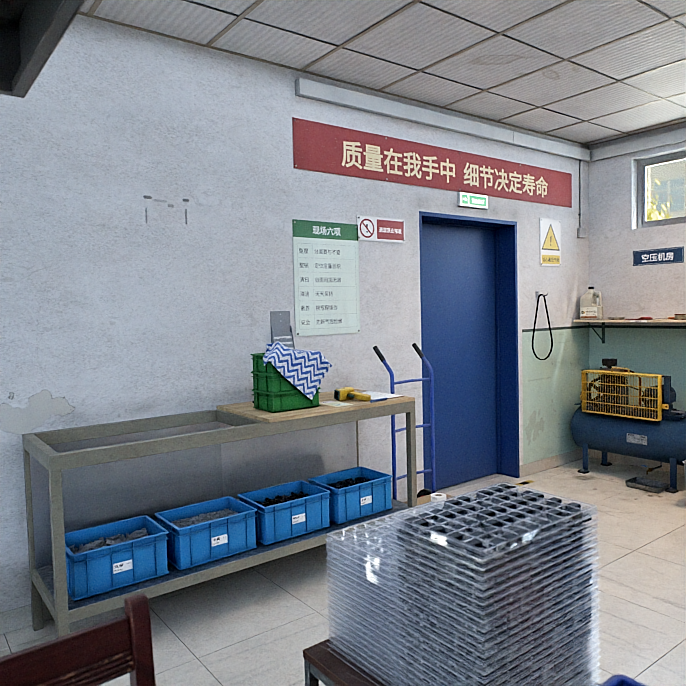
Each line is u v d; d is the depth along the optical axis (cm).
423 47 332.3
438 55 344.0
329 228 376.5
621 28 315.5
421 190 424.2
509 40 327.2
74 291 288.1
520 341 496.5
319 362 316.2
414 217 420.8
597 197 545.0
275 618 281.4
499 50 339.2
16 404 274.5
